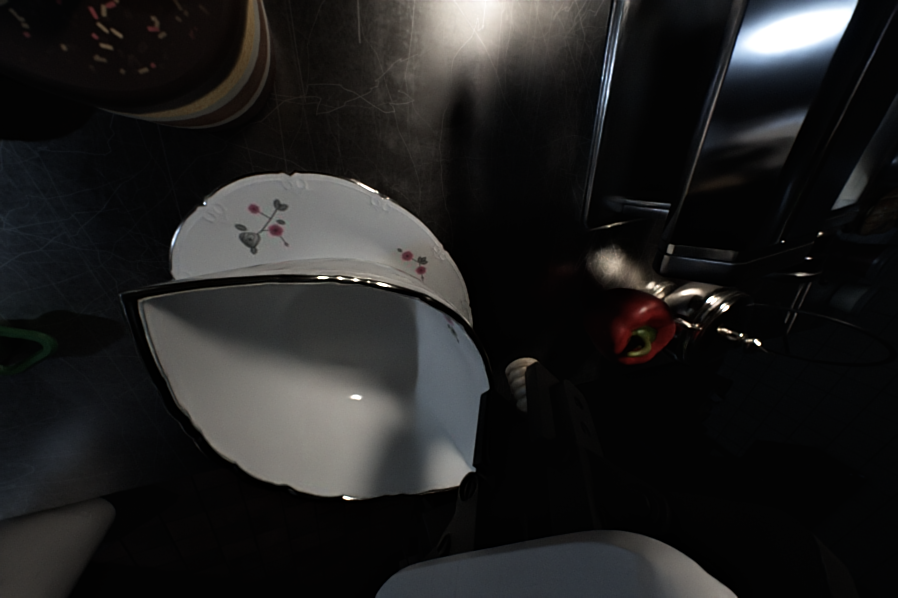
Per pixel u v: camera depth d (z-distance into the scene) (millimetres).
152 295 73
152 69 82
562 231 263
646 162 256
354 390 207
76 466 191
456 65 175
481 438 117
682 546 57
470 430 185
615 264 311
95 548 282
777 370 2176
